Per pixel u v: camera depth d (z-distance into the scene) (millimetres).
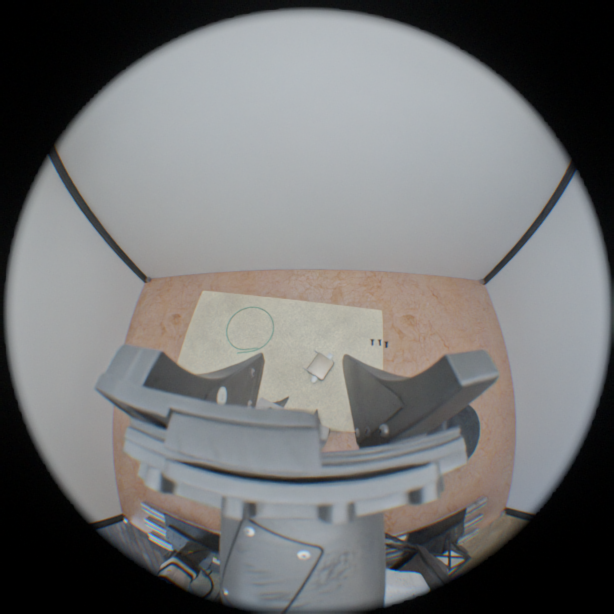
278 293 551
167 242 446
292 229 446
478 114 118
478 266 509
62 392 180
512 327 428
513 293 422
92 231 294
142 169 233
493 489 229
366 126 216
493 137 143
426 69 84
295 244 493
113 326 426
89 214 255
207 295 547
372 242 477
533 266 316
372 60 98
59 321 206
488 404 376
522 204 243
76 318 270
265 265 569
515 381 380
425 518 243
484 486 248
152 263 517
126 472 272
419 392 51
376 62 100
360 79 136
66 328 231
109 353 398
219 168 285
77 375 251
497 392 388
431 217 377
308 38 69
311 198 366
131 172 227
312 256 535
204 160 262
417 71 94
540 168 124
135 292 536
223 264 557
